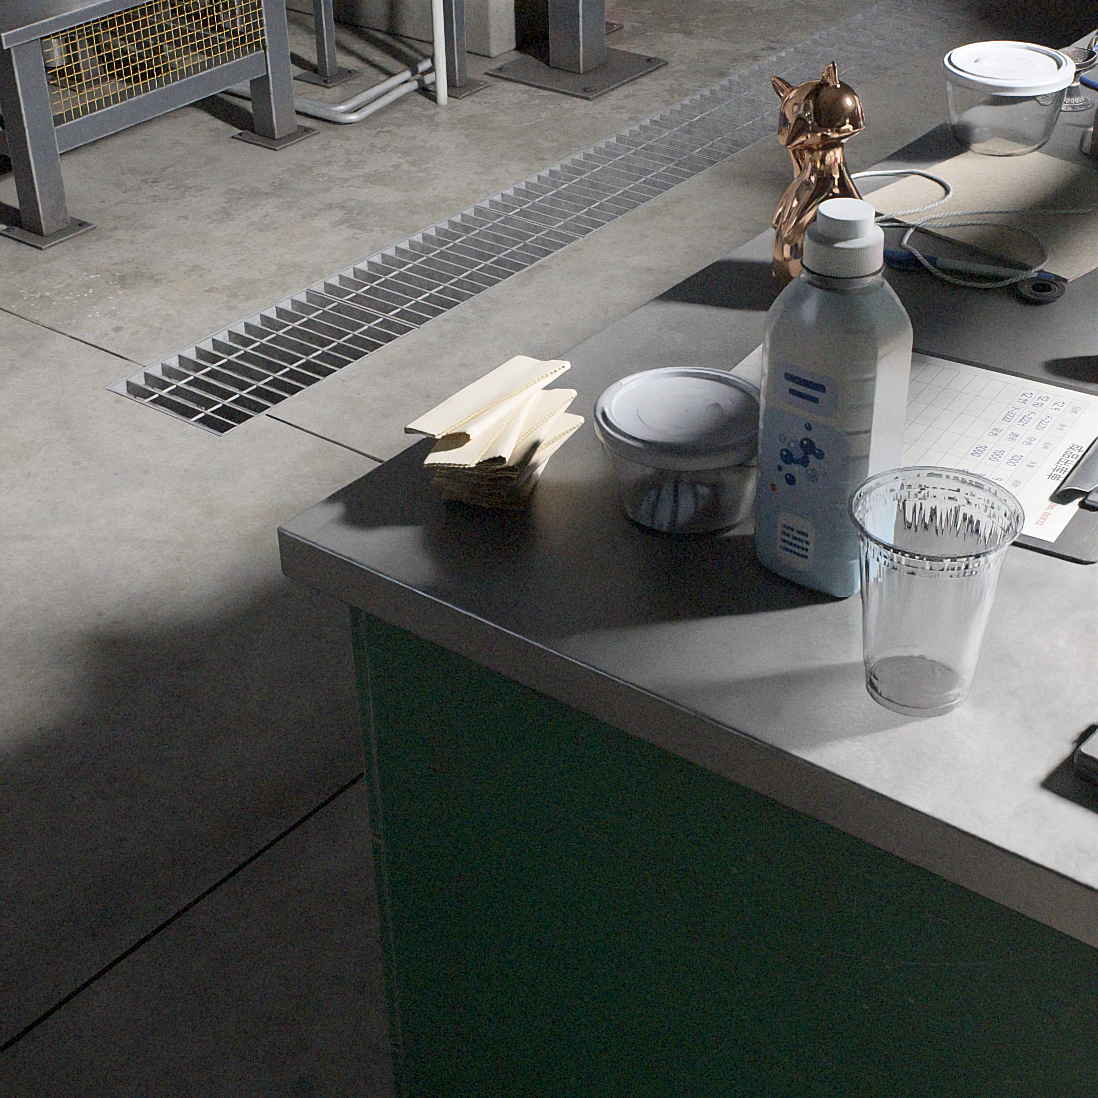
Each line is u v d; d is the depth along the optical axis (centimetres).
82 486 302.1
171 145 428.3
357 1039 203.0
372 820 143.0
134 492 300.2
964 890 107.1
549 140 425.5
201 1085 198.2
